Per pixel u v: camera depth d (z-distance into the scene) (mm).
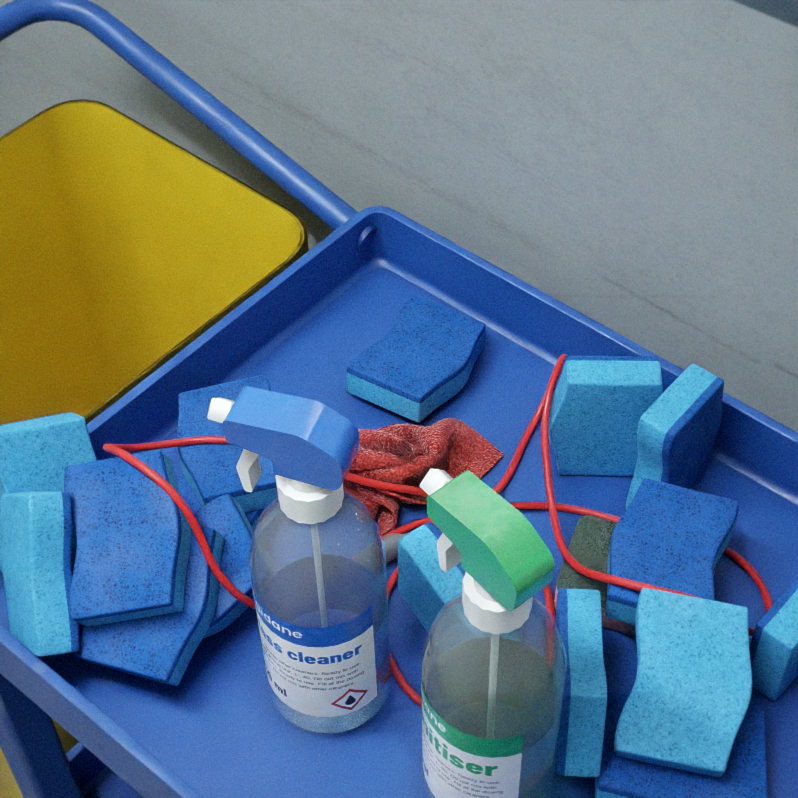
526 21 1010
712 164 975
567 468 1052
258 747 923
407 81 1133
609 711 905
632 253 1079
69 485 930
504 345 1146
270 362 1139
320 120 1239
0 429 963
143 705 944
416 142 1171
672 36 932
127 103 1436
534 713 777
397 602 992
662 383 1067
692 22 915
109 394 1548
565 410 1005
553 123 1053
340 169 1263
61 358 1459
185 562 922
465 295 1166
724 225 1000
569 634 893
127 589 901
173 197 1299
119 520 916
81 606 903
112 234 1403
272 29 1208
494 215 1160
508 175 1120
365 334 1157
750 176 959
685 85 949
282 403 761
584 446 1033
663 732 861
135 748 866
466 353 1100
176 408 1095
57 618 910
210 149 1385
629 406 1000
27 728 1093
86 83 1466
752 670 931
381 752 919
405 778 907
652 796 867
